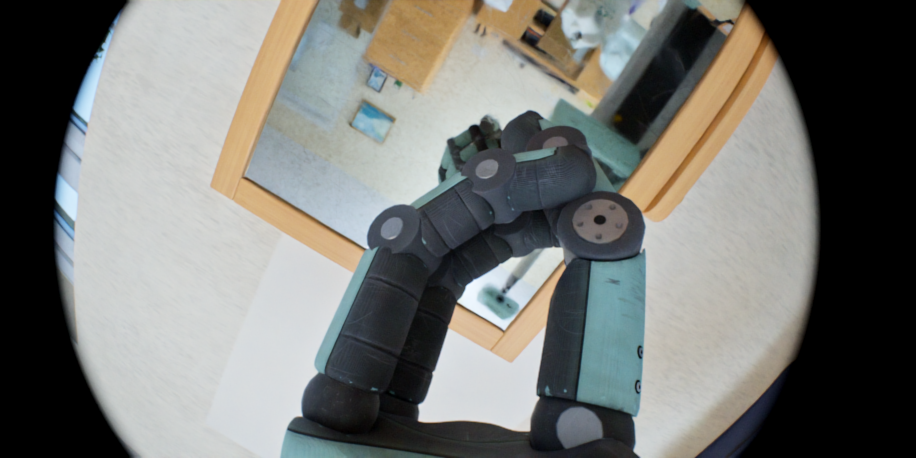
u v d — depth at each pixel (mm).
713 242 409
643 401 502
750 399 488
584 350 86
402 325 111
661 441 530
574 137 130
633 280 94
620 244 97
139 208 475
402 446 94
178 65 398
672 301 441
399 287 113
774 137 356
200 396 600
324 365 102
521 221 139
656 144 314
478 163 124
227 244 478
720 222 399
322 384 99
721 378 477
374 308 107
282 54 316
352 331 104
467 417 542
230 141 350
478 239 142
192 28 381
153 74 404
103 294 546
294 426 90
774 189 377
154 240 491
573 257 106
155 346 570
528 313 383
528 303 384
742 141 364
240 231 468
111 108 425
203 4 370
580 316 92
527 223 137
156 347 571
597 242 100
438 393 530
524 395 516
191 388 596
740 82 282
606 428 76
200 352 558
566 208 112
